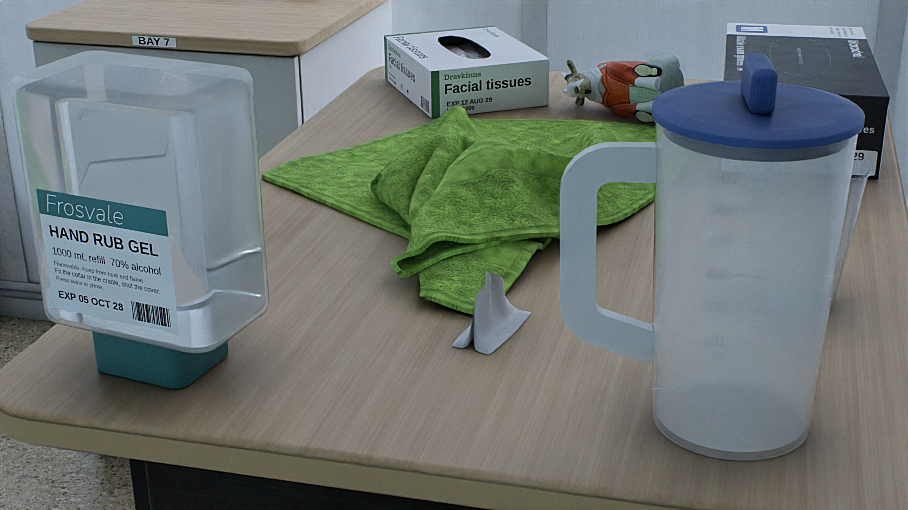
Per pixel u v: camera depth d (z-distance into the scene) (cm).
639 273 83.8
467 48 127.5
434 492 62.8
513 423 66.2
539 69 118.2
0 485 212.0
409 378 70.8
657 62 111.7
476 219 85.7
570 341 74.8
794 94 60.9
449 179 88.2
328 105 120.8
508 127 112.5
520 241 85.3
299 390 69.7
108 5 202.0
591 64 218.8
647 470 62.0
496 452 63.6
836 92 98.5
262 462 64.9
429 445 64.3
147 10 198.3
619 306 79.1
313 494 67.3
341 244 88.9
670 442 64.3
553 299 80.2
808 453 63.2
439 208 86.0
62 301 69.4
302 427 66.1
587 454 63.3
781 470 61.8
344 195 96.9
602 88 115.6
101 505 206.3
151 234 64.8
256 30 184.7
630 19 214.2
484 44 123.7
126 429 66.6
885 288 81.2
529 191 89.1
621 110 114.9
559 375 71.0
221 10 197.6
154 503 70.4
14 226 262.9
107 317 68.4
